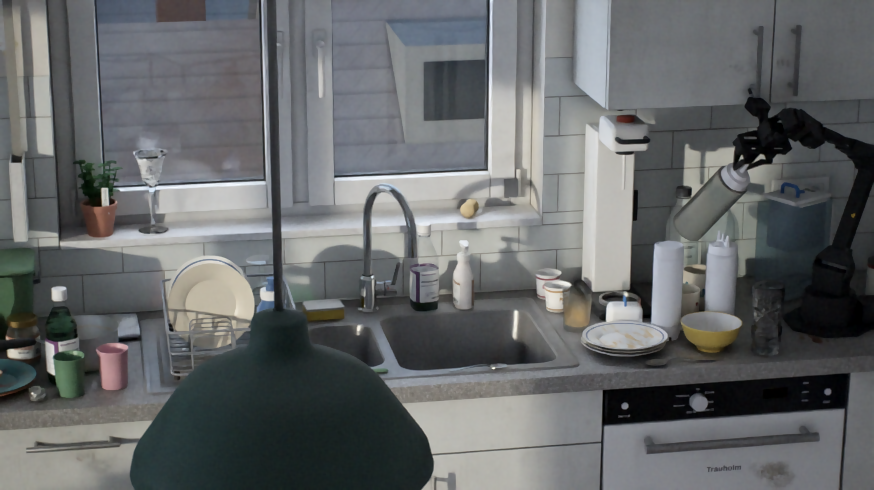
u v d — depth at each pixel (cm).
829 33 436.5
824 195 465.5
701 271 465.4
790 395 433.4
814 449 439.2
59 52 450.2
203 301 427.4
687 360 427.2
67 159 458.1
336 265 465.7
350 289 468.2
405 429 203.2
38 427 398.5
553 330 445.5
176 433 198.2
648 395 426.8
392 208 476.9
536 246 474.0
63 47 450.0
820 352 432.3
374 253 466.7
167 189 462.8
